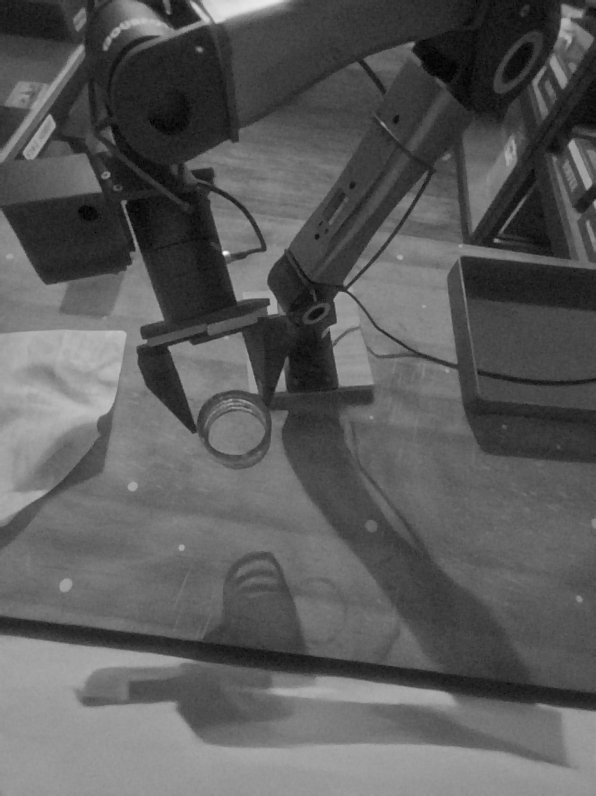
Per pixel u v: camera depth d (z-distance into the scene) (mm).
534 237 1746
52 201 216
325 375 521
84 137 1421
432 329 601
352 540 460
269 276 441
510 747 296
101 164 237
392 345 583
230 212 681
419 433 525
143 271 611
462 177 1951
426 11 214
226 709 296
